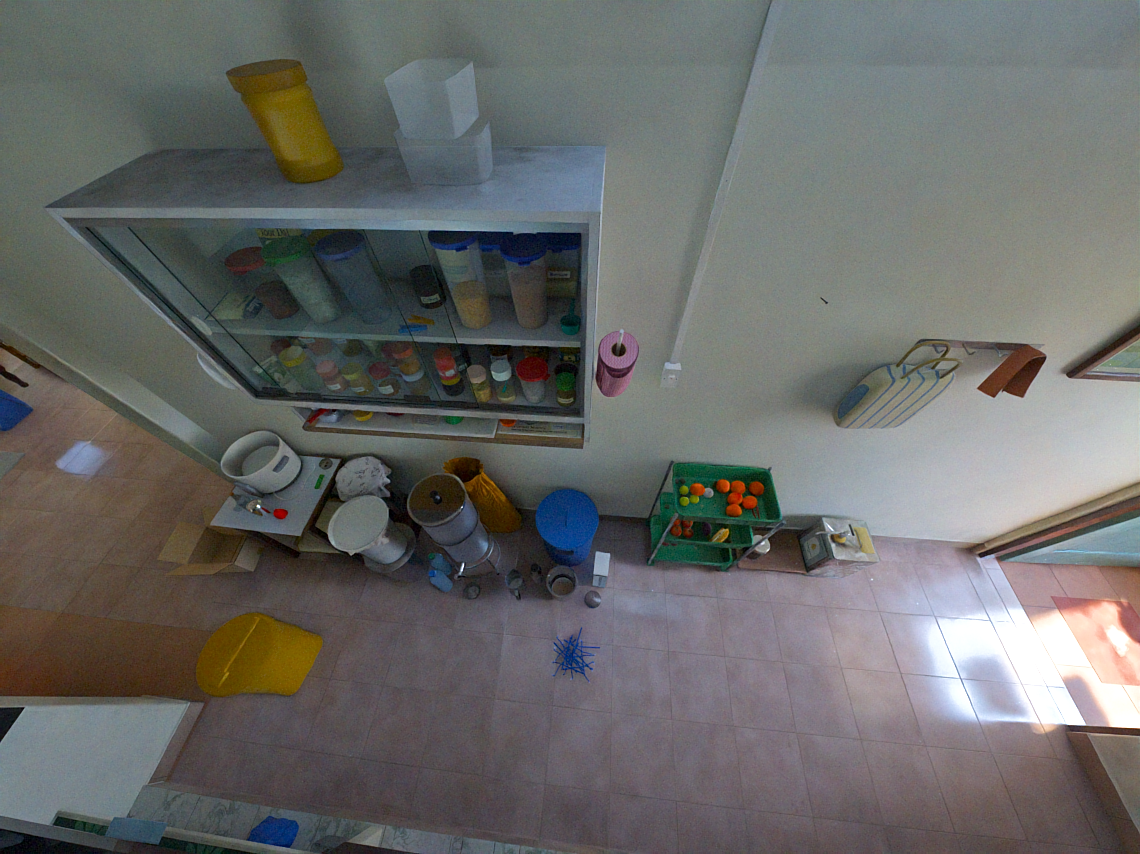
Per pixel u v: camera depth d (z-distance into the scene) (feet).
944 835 5.269
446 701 6.370
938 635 6.726
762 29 2.095
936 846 5.209
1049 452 4.914
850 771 5.705
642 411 5.020
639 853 5.271
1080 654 6.478
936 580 7.270
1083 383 3.926
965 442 4.913
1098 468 5.093
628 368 3.188
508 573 6.996
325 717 6.278
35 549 8.118
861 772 5.694
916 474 5.637
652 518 7.570
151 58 2.446
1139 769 5.052
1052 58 2.071
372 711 6.312
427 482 5.442
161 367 5.214
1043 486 5.578
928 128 2.380
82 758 4.826
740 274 3.319
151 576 7.719
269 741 6.105
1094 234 2.772
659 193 2.851
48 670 6.758
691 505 5.779
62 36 2.386
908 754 5.796
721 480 5.793
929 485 5.854
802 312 3.569
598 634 6.902
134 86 2.580
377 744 6.055
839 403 4.538
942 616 6.902
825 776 5.682
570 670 6.586
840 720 6.070
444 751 5.985
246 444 6.337
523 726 6.147
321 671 6.668
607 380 3.325
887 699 6.209
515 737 6.066
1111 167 2.437
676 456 5.848
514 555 7.789
